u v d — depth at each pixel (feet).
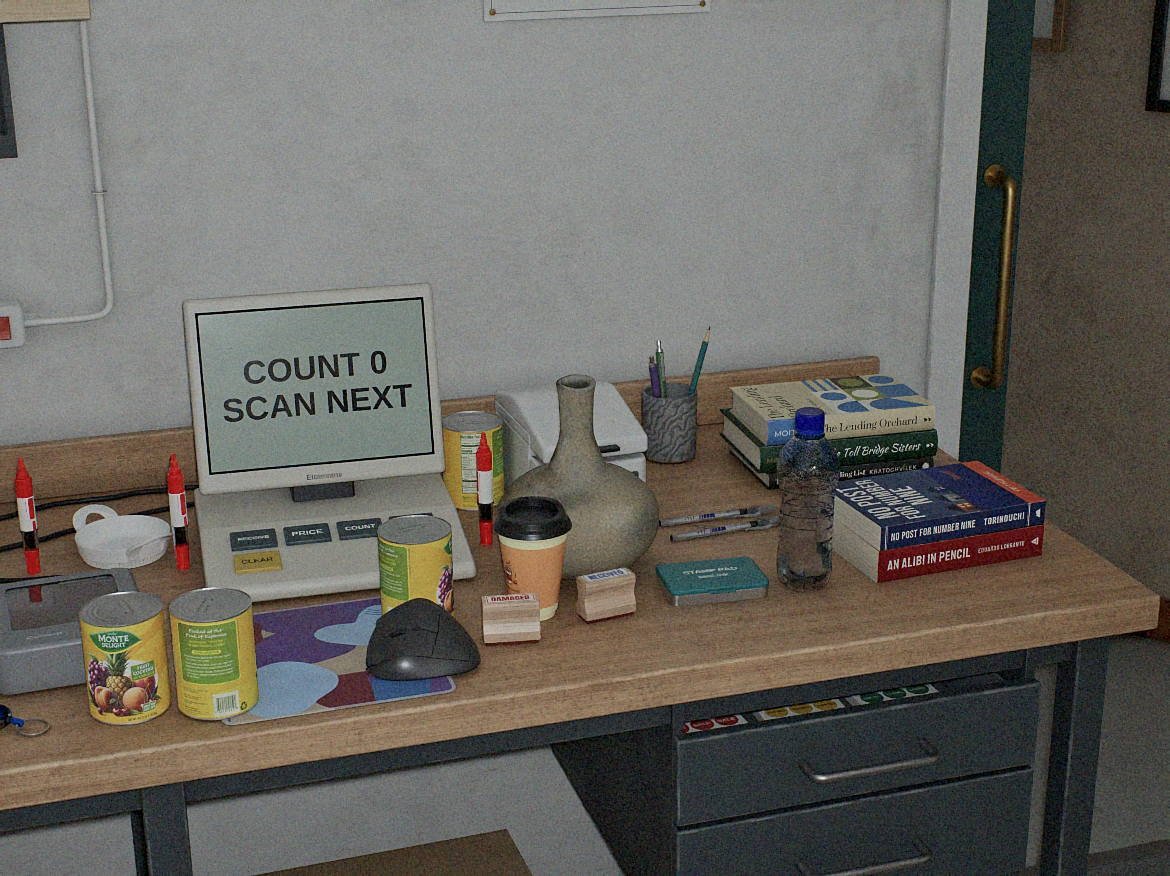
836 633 6.037
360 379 6.703
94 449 7.265
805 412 6.197
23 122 6.898
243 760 5.433
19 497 6.448
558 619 6.157
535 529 5.982
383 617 5.864
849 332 8.277
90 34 6.870
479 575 6.515
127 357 7.306
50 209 7.030
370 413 6.726
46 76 6.870
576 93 7.524
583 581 6.087
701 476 7.457
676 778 6.057
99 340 7.250
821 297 8.176
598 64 7.513
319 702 5.588
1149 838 10.253
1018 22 8.182
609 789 6.861
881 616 6.161
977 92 8.034
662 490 7.309
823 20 7.753
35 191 6.992
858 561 6.535
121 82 6.960
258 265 7.349
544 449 6.739
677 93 7.658
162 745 5.350
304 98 7.191
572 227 7.707
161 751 5.343
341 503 6.776
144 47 6.945
